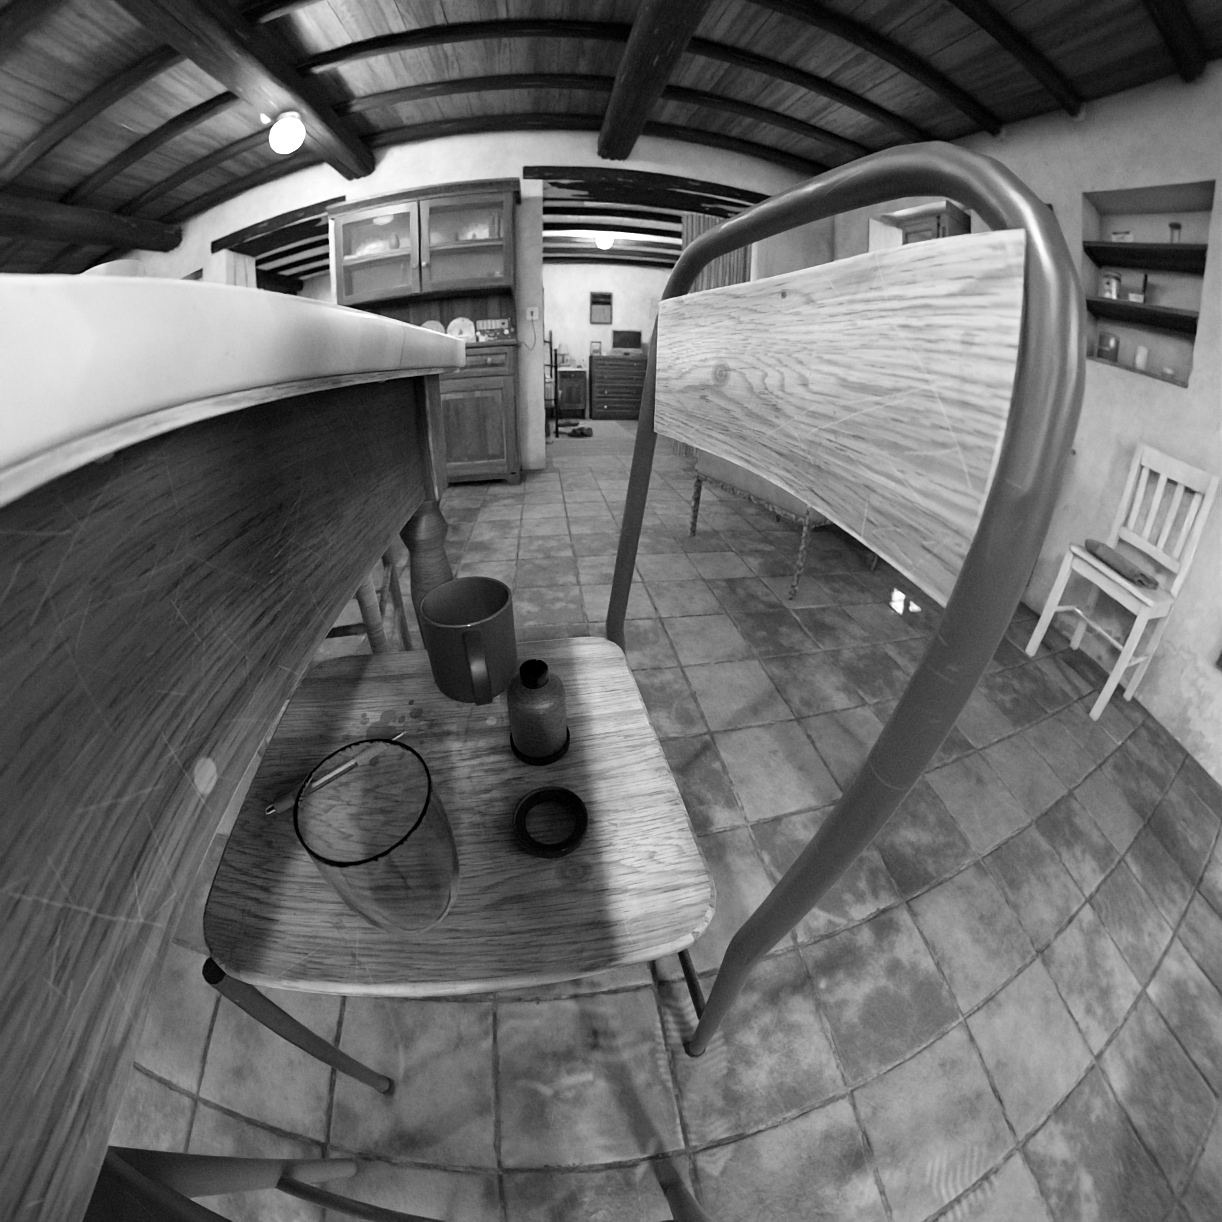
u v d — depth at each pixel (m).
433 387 0.458
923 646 1.249
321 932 0.201
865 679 1.119
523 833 0.275
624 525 0.452
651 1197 0.248
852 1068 0.356
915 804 0.744
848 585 1.630
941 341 0.104
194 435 0.120
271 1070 0.315
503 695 0.406
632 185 2.290
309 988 0.170
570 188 2.360
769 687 1.107
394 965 0.193
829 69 1.014
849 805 0.140
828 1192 0.207
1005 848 0.595
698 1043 0.359
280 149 1.107
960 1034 0.336
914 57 0.689
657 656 1.231
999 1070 0.253
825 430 0.187
